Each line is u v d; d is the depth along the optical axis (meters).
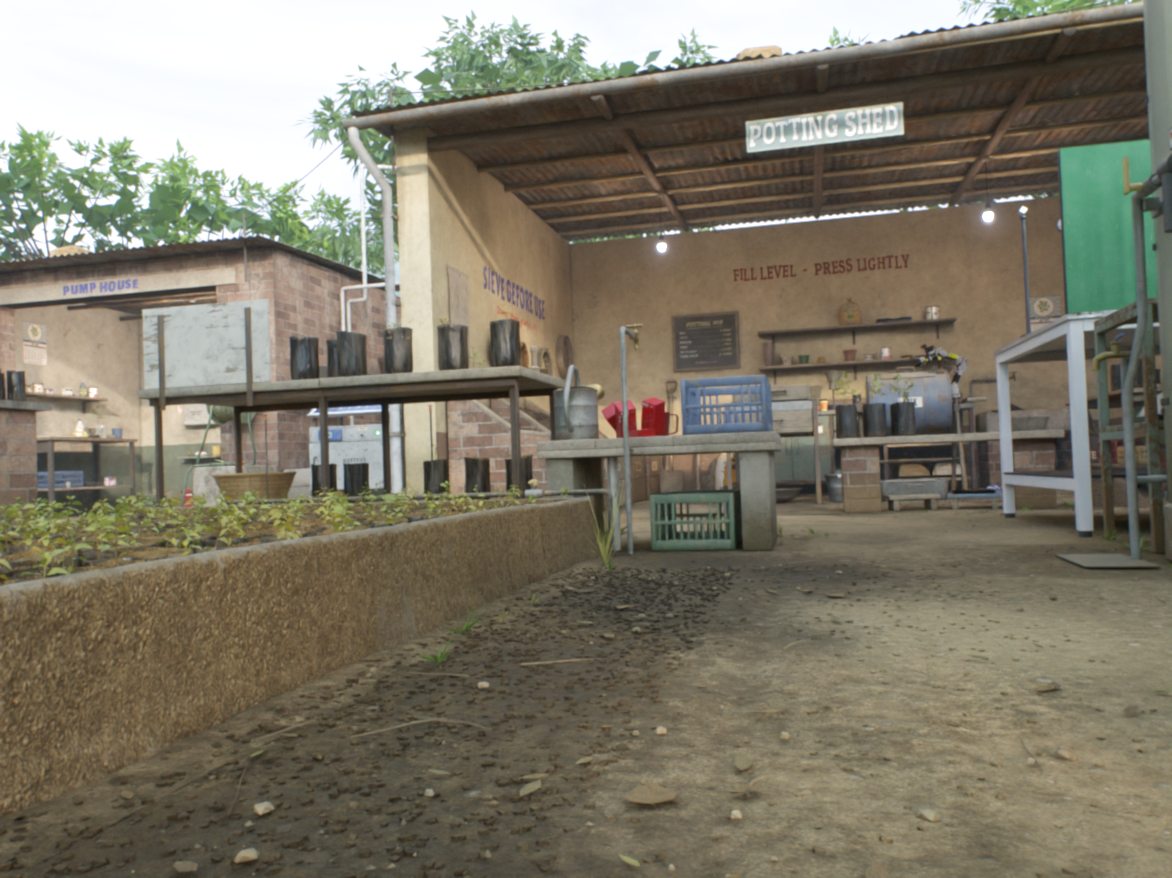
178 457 11.115
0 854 0.864
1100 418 3.487
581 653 1.724
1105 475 3.478
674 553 3.572
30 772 0.978
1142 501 5.413
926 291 9.299
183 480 11.324
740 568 2.934
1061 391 8.987
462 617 2.130
